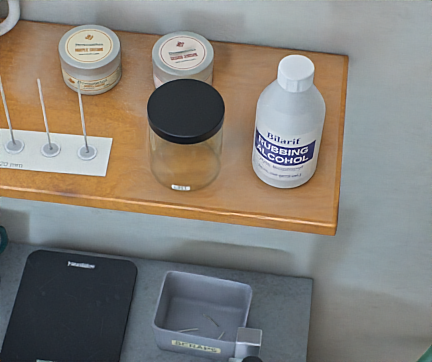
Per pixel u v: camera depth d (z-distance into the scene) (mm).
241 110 1081
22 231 1538
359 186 1337
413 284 1520
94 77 1065
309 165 998
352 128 1242
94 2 1122
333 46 1131
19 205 1480
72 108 1077
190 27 1135
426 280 1506
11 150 1037
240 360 1237
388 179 1317
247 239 1477
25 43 1132
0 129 1055
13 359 1424
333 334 1680
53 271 1511
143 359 1449
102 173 1025
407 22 1087
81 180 1020
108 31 1084
